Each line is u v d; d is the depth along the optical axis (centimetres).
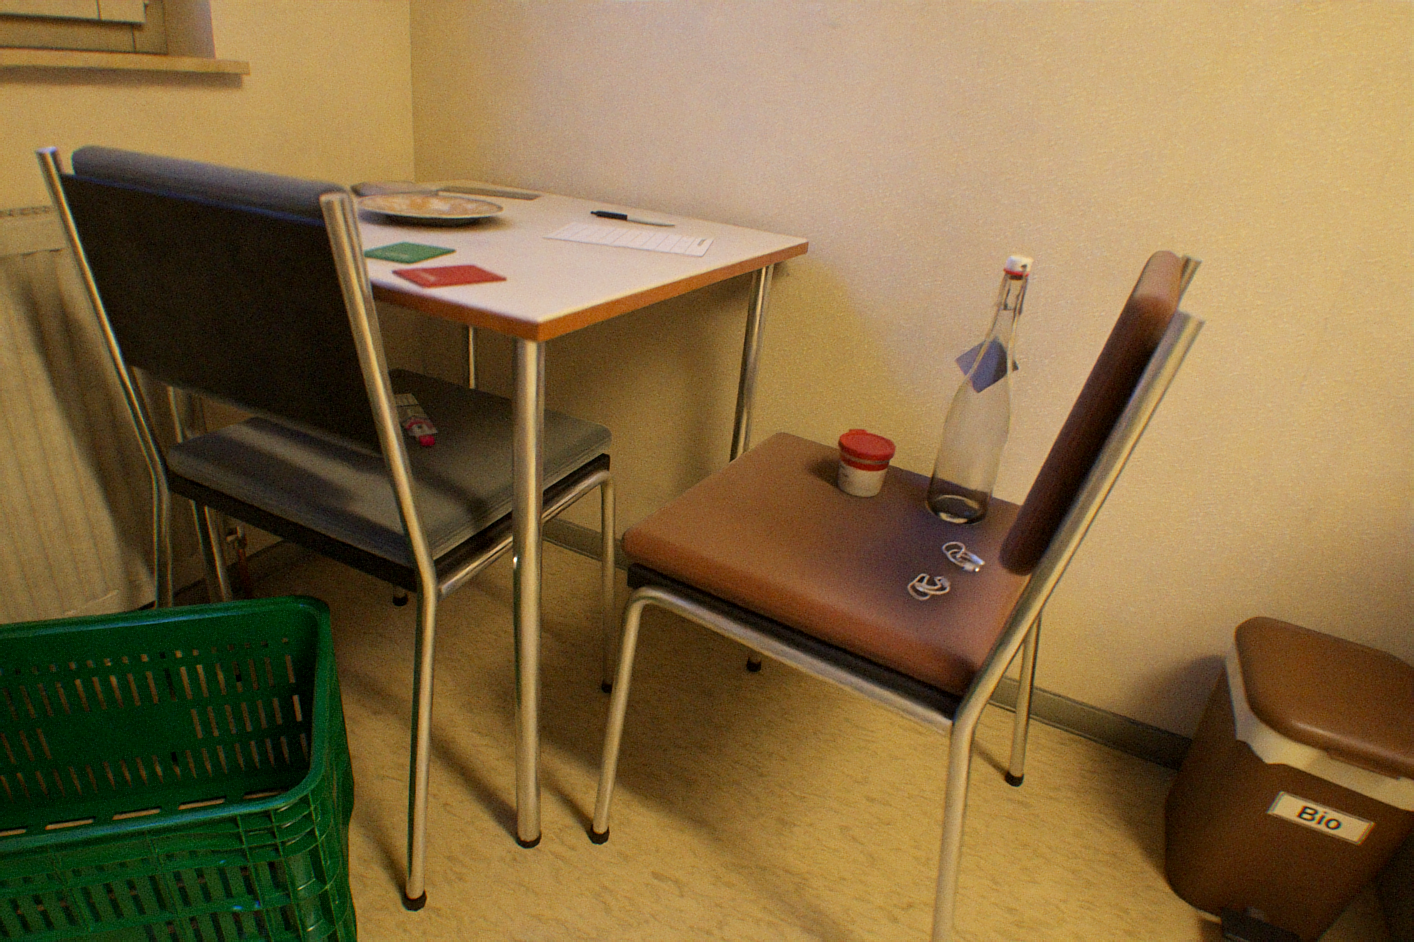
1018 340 120.4
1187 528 118.8
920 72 113.2
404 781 114.4
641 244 105.9
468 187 141.5
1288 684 96.2
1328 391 104.2
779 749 128.3
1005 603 85.4
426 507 90.6
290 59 129.0
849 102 119.0
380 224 102.0
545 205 130.3
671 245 107.5
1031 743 134.9
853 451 101.4
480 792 114.2
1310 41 91.9
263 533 151.6
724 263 101.0
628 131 136.5
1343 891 96.0
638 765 122.2
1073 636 133.1
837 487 106.6
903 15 111.4
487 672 137.6
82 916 71.7
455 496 93.6
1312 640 105.7
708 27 124.1
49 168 76.6
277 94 128.8
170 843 72.0
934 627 79.6
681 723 131.4
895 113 116.7
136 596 120.9
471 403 119.8
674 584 89.1
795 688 142.2
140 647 95.6
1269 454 110.2
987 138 112.4
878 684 78.6
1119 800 124.6
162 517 100.7
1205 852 103.7
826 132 122.1
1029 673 117.5
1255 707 95.1
